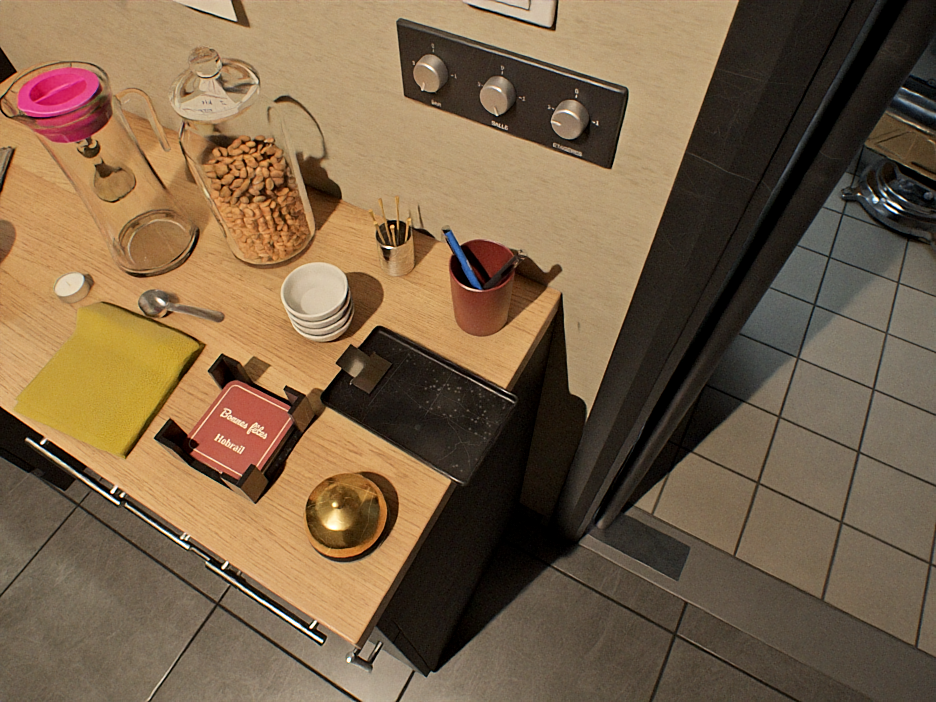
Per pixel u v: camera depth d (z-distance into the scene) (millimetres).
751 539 1471
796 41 401
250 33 688
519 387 772
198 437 650
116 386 696
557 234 686
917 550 1444
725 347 777
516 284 765
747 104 448
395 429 665
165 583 1457
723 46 426
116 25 808
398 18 570
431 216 779
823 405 1647
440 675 1341
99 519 1543
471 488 767
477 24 532
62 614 1425
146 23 771
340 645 1378
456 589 1074
